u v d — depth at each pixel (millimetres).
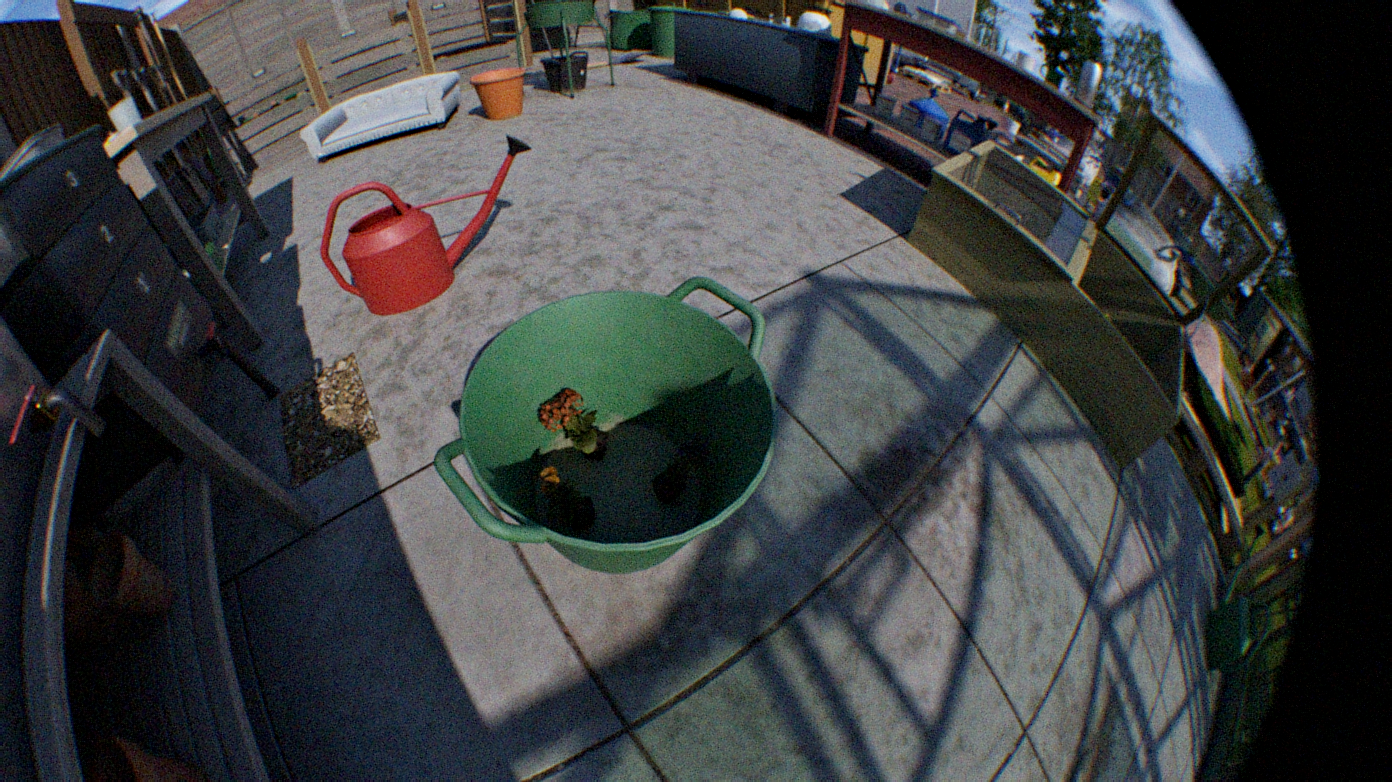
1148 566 427
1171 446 561
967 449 728
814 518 699
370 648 643
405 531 754
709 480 696
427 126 2102
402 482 809
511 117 1969
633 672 602
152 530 452
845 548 663
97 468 425
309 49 1966
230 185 1278
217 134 1074
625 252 1132
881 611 594
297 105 2307
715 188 1329
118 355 321
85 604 314
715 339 583
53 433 226
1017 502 642
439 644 644
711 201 1276
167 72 1166
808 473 746
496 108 1896
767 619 621
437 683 610
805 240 1139
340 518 778
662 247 1135
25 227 163
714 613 637
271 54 2312
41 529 165
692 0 2929
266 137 2356
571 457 801
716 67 2025
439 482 802
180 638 367
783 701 548
